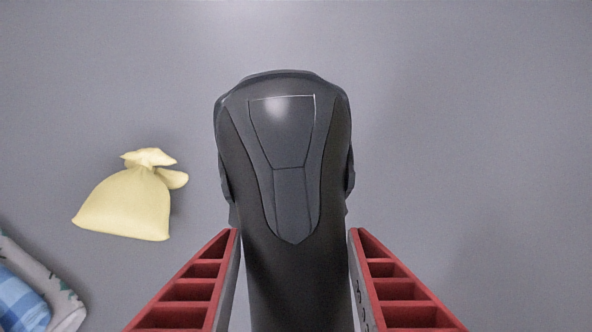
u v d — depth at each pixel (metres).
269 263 0.158
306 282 0.154
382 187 0.578
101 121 0.635
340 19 0.692
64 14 0.718
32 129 0.634
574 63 0.643
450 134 0.605
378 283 0.139
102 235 0.566
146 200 0.534
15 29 0.710
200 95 0.646
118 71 0.669
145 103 0.644
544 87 0.629
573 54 0.649
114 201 0.528
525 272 0.528
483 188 0.572
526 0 0.693
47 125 0.635
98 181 0.597
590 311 0.508
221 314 0.128
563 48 0.654
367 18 0.691
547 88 0.628
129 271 0.547
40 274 0.531
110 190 0.539
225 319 0.136
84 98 0.652
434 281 0.528
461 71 0.645
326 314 0.153
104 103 0.647
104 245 0.561
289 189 0.166
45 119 0.640
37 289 0.523
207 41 0.685
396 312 0.128
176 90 0.651
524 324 0.505
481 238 0.546
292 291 0.153
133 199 0.530
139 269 0.547
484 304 0.515
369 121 0.618
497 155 0.590
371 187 0.578
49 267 0.552
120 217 0.520
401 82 0.641
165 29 0.698
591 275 0.523
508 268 0.530
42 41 0.698
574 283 0.521
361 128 0.614
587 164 0.580
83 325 0.523
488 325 0.506
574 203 0.559
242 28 0.693
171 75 0.662
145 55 0.679
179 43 0.686
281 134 0.177
